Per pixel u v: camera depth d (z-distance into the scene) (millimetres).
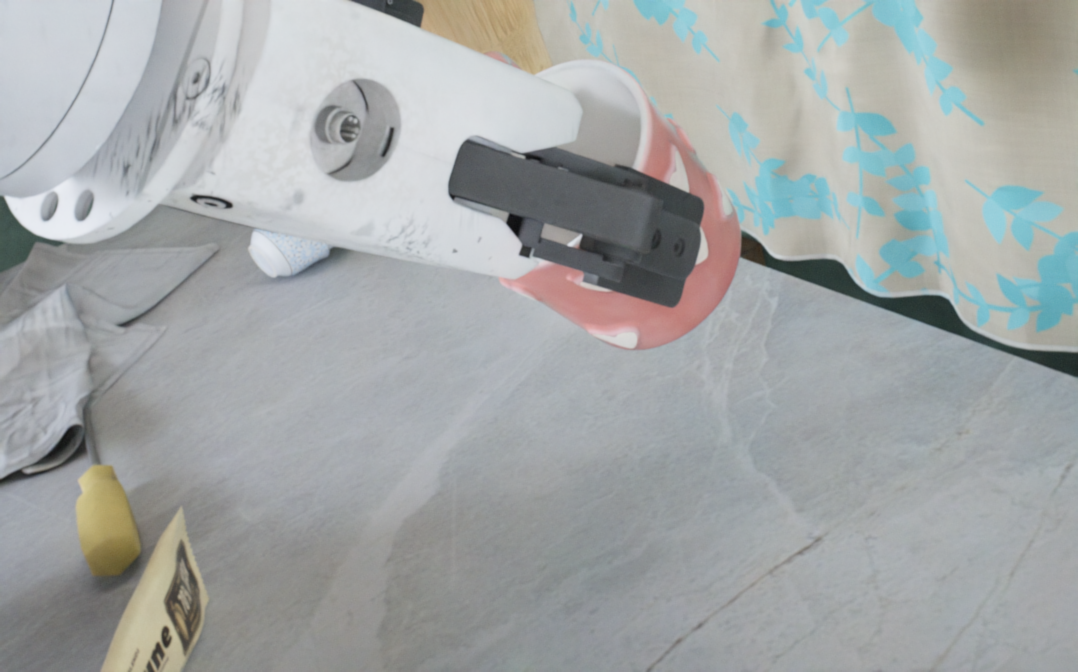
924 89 765
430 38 271
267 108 242
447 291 982
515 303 942
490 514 724
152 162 242
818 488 685
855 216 837
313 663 646
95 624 710
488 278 988
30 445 890
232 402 899
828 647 585
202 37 245
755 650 592
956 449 690
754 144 894
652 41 949
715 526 675
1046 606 579
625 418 781
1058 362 1143
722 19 877
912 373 761
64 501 830
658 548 669
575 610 641
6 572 772
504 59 438
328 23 251
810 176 886
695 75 942
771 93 870
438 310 958
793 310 852
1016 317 755
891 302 1297
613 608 636
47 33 221
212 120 243
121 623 615
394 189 264
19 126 225
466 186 279
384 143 266
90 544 737
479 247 284
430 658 632
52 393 960
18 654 701
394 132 264
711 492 701
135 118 250
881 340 799
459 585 676
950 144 748
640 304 376
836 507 669
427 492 756
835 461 702
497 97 283
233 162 241
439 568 692
